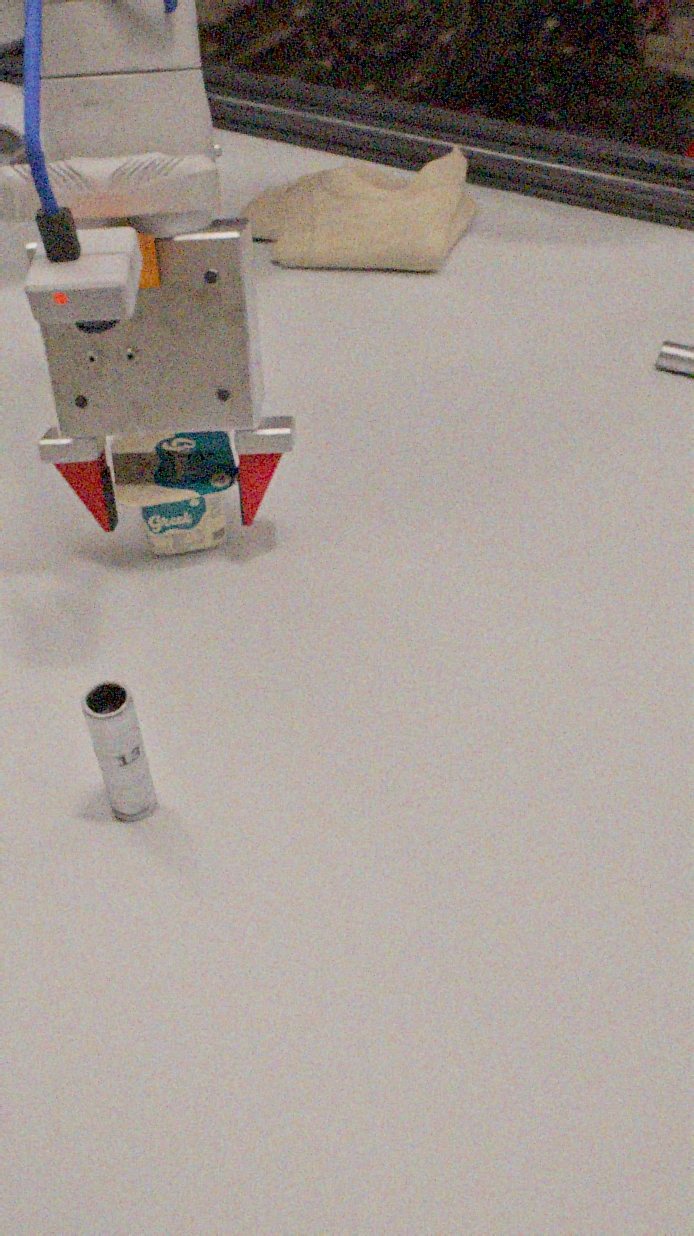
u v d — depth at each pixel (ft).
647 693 1.660
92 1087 1.258
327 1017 1.312
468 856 1.465
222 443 1.836
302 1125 1.225
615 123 9.973
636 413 2.169
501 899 1.420
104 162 1.352
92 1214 1.164
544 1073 1.262
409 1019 1.309
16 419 2.184
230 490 2.017
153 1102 1.245
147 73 1.421
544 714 1.635
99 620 1.786
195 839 1.490
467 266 2.595
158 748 1.600
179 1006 1.324
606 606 1.792
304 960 1.364
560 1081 1.255
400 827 1.499
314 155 3.049
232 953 1.372
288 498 1.999
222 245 1.532
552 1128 1.219
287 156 3.047
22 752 1.599
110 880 1.447
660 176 2.865
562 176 2.781
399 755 1.585
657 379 2.251
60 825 1.509
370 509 1.973
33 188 1.350
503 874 1.445
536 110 7.949
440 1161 1.197
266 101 3.293
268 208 2.668
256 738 1.611
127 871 1.457
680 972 1.346
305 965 1.359
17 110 3.309
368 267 2.571
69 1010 1.323
